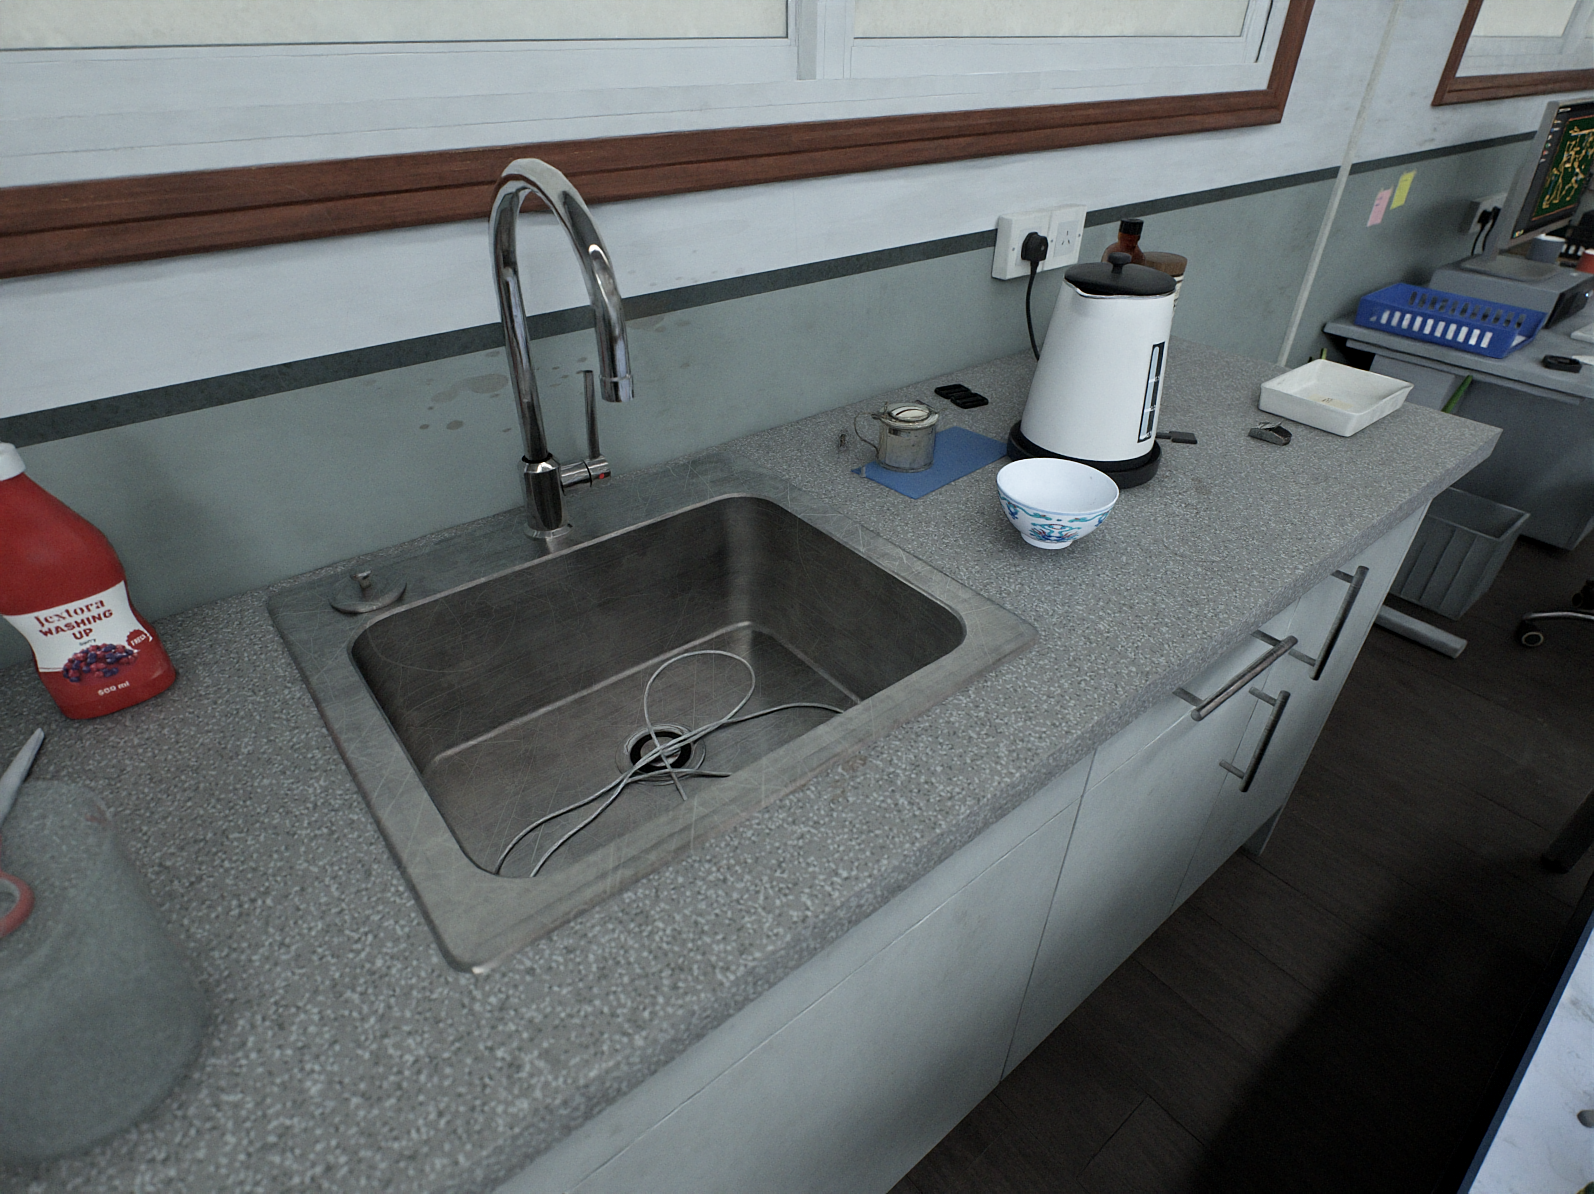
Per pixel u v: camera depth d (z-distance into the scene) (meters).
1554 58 2.366
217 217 0.662
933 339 1.266
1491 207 2.490
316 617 0.764
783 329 1.081
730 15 0.921
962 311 1.279
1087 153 1.297
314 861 0.550
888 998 0.765
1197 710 0.840
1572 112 1.936
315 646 0.729
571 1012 0.469
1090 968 1.207
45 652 0.618
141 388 0.692
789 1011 0.648
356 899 0.527
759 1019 0.622
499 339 0.860
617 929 0.512
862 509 0.945
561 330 0.897
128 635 0.646
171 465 0.730
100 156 0.617
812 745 0.638
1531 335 2.028
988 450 1.070
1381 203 2.053
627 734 0.892
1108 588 0.821
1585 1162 0.571
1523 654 2.228
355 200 0.716
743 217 0.973
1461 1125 1.274
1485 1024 1.403
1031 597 0.807
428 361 0.826
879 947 0.701
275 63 0.693
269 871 0.543
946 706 0.679
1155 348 0.926
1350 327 2.092
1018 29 1.138
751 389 1.092
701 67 0.917
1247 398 1.232
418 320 0.804
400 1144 0.413
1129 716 0.712
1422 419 1.176
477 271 0.817
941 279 1.220
